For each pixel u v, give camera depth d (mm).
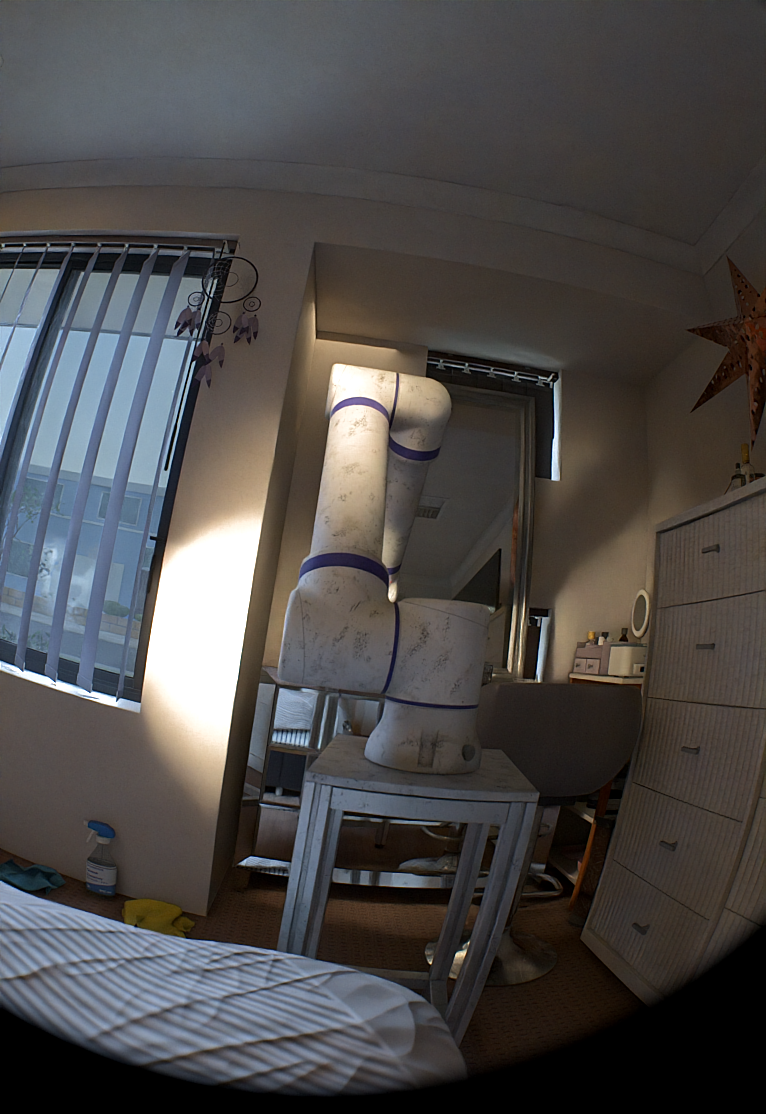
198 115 1687
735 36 918
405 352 2431
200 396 1702
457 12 1178
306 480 2269
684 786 959
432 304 2128
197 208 1915
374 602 934
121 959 317
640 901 907
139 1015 233
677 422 2062
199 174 1940
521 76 1348
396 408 1303
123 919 1099
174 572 1551
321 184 1926
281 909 1374
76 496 1708
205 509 1603
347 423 1216
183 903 1252
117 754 1393
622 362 2248
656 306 1821
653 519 2172
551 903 1429
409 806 710
